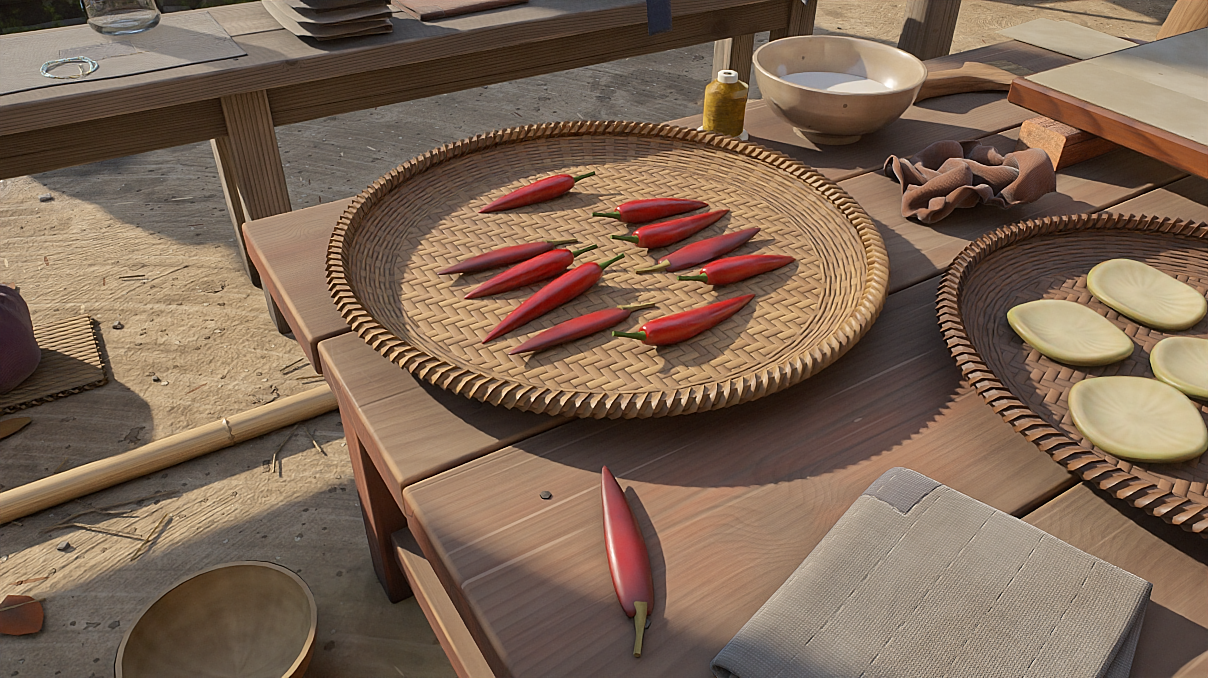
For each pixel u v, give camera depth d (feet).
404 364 1.698
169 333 4.219
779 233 2.268
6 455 3.541
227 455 3.566
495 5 4.079
